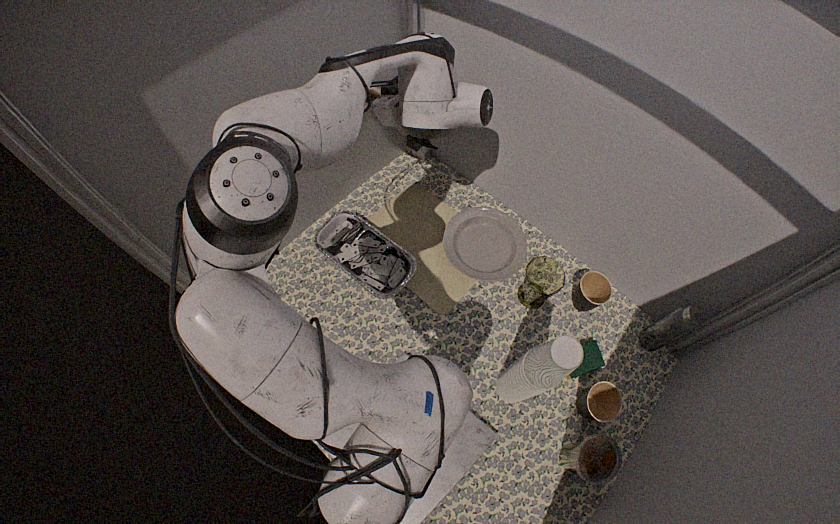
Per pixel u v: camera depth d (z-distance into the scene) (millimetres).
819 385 289
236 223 245
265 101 337
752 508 274
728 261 549
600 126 603
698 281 638
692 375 647
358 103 411
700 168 493
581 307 809
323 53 626
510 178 907
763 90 332
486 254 907
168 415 1440
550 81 615
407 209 988
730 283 571
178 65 420
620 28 441
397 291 826
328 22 581
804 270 407
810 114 295
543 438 695
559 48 549
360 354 793
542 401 736
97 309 1707
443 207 992
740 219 481
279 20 504
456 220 931
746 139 396
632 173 616
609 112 567
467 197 1015
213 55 456
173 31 379
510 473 661
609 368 767
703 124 441
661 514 423
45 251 1925
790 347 386
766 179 402
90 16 275
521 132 768
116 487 1222
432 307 846
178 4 358
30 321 1634
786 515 224
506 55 643
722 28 325
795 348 373
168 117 461
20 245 1958
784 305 453
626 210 687
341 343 805
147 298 1756
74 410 1388
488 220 947
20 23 214
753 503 278
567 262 910
